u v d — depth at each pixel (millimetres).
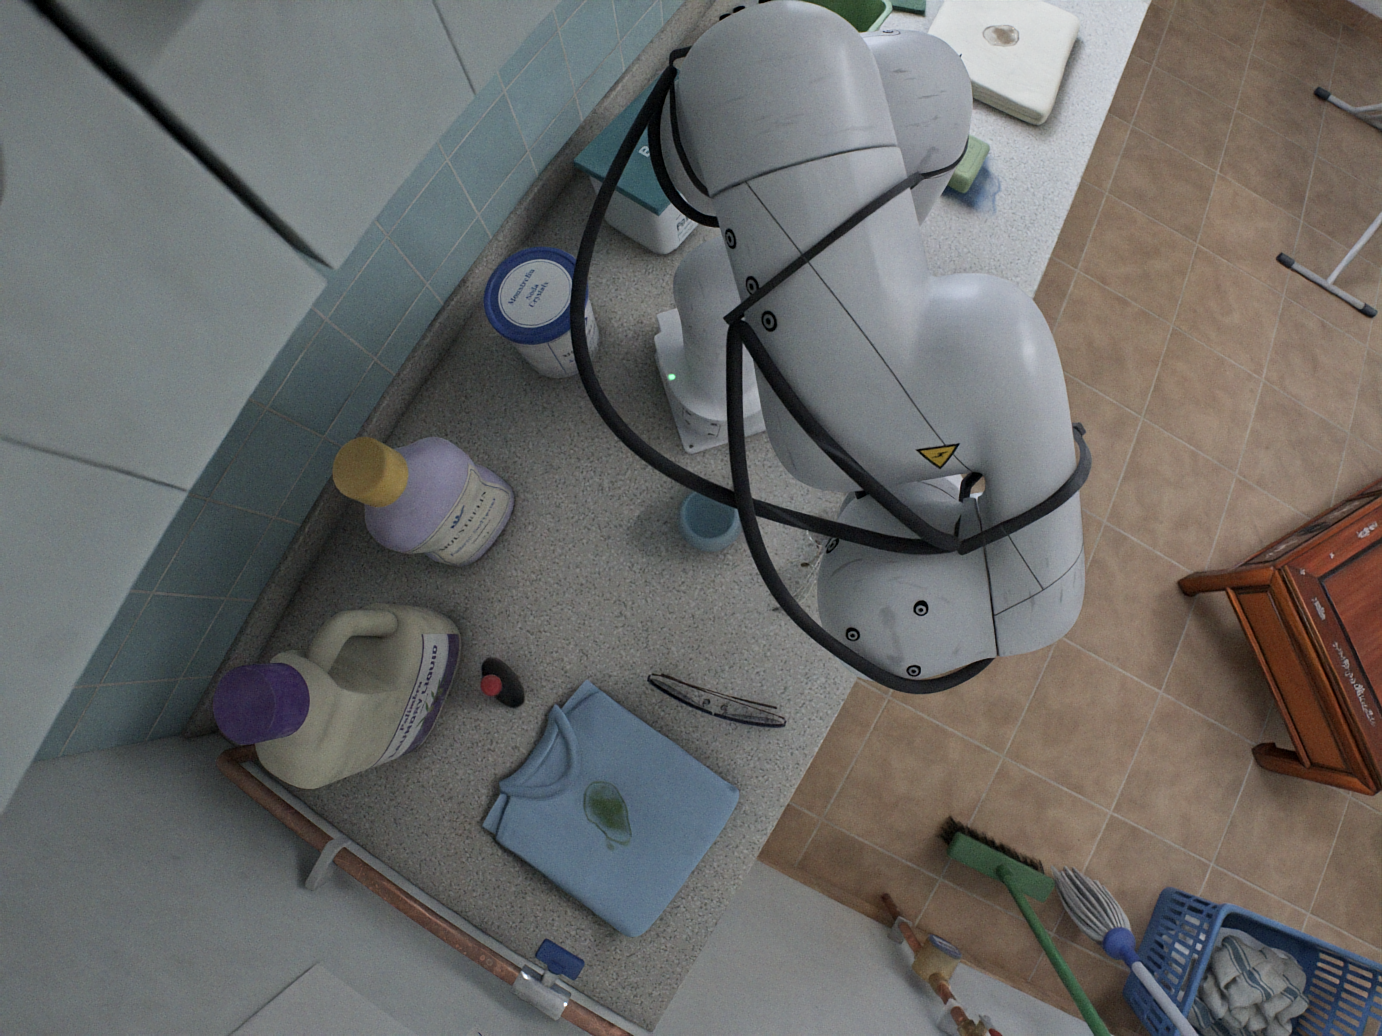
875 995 959
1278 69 2003
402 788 667
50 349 109
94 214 105
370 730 527
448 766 673
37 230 98
